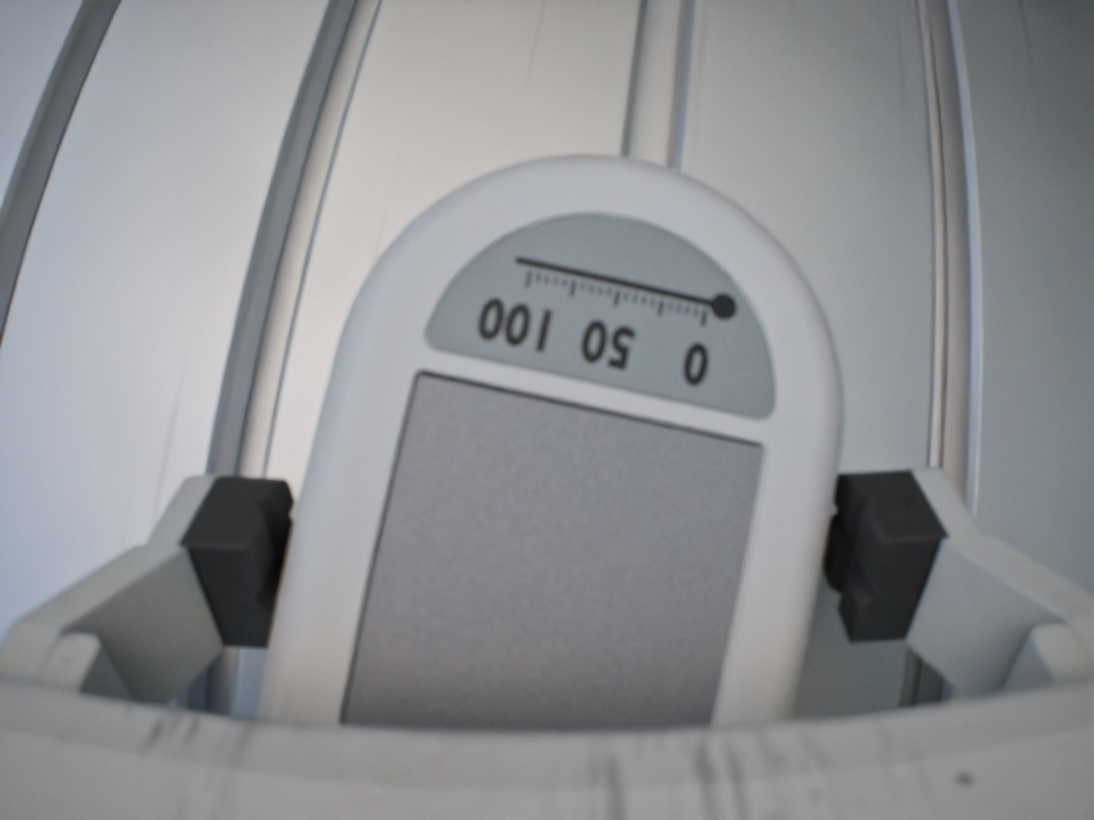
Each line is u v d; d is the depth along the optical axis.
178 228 0.128
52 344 0.123
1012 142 0.142
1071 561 0.128
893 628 0.096
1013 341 0.134
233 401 0.127
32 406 0.121
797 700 0.121
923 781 0.050
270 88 0.133
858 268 0.134
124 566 0.083
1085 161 0.143
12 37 0.133
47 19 0.134
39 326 0.123
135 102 0.131
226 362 0.125
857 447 0.129
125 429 0.121
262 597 0.094
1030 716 0.054
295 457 0.123
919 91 0.142
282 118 0.132
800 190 0.136
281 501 0.101
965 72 0.144
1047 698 0.056
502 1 0.139
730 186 0.135
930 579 0.090
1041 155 0.142
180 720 0.056
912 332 0.133
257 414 0.135
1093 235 0.140
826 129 0.138
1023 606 0.078
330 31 0.139
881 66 0.142
